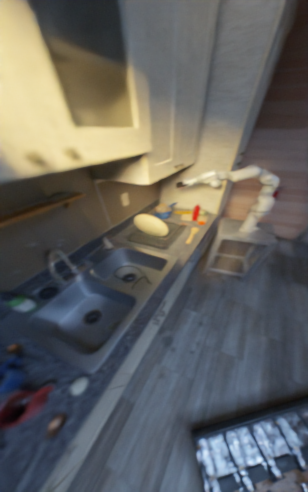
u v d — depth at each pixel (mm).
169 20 540
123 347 640
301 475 798
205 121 1109
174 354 1327
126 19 387
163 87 641
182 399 1108
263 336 1440
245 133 1274
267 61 878
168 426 1009
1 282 707
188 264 1450
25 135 308
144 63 478
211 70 927
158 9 489
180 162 1041
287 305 1689
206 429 957
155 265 1173
